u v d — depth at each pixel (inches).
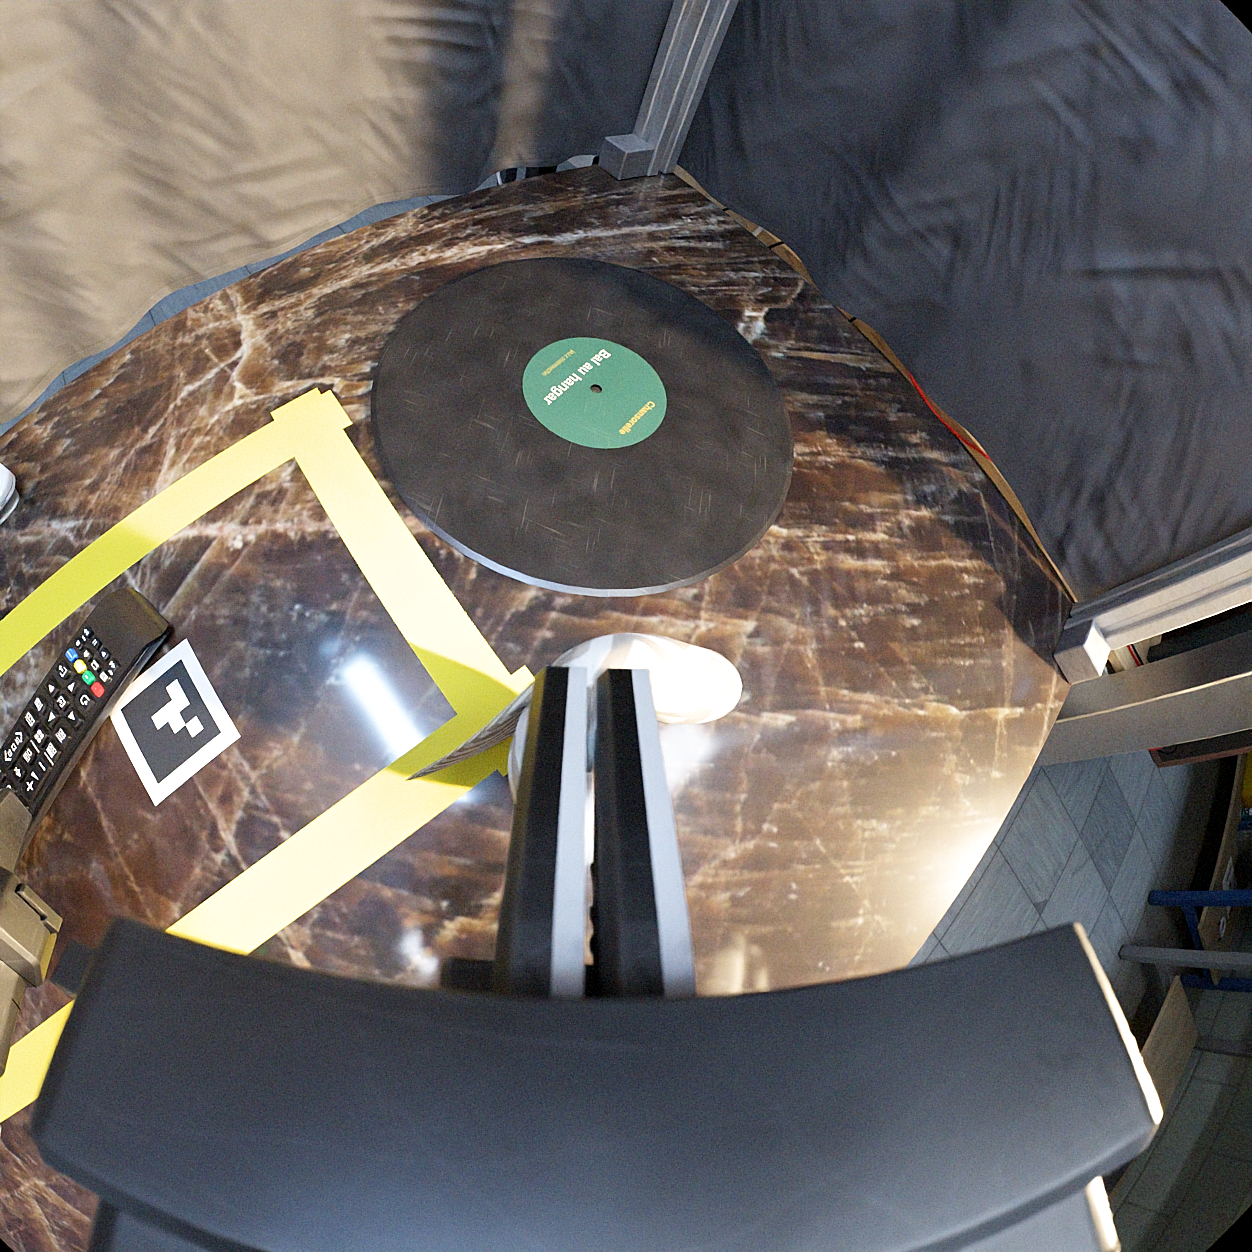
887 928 11.37
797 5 10.48
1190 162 5.90
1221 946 40.43
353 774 10.00
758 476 14.24
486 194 15.98
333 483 11.65
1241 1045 28.05
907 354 17.49
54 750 7.62
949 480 16.45
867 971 10.93
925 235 13.92
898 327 17.26
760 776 11.86
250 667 10.08
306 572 10.94
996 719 13.97
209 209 10.51
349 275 13.62
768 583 13.39
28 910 4.25
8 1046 3.08
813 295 17.89
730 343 15.70
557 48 12.35
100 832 8.14
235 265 12.78
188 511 10.62
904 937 11.38
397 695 10.67
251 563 10.69
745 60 13.47
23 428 9.87
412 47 9.88
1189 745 24.08
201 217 10.57
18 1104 4.96
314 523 11.29
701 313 15.87
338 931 8.98
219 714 9.63
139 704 9.18
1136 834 49.91
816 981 10.64
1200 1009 39.28
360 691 10.51
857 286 16.88
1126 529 13.68
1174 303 8.95
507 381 13.41
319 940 8.82
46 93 4.45
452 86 11.59
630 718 3.22
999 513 16.72
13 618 8.67
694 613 12.68
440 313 13.69
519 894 2.09
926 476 16.17
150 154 7.92
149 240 10.15
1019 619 15.42
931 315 15.80
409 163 13.85
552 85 13.78
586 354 14.24
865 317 17.92
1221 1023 34.28
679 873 2.23
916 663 13.79
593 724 3.49
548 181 16.91
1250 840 44.00
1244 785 49.76
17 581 8.92
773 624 13.07
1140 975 44.01
